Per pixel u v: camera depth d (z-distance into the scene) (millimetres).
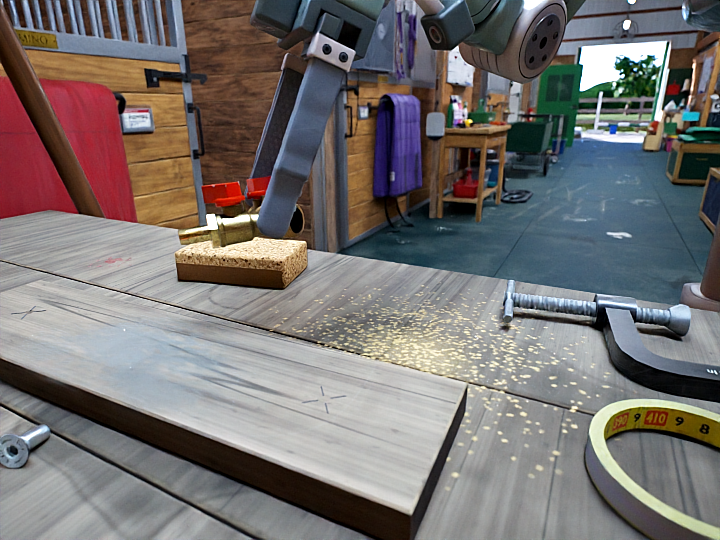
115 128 1545
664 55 13343
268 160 326
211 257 414
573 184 6393
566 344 309
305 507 186
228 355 263
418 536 172
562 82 11686
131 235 591
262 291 404
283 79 312
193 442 205
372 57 3221
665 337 316
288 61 312
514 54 380
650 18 13209
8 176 1264
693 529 158
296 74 314
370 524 170
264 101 3280
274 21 253
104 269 465
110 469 206
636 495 172
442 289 404
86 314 318
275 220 256
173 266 472
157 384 236
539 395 255
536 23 373
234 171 3604
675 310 312
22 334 291
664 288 2751
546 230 4060
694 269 3061
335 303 378
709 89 10057
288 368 249
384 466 180
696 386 247
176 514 183
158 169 1928
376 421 206
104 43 1642
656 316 315
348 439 195
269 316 356
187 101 2002
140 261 489
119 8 3666
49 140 653
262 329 340
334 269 457
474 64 429
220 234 268
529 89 10631
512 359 291
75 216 701
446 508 184
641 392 256
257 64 3215
